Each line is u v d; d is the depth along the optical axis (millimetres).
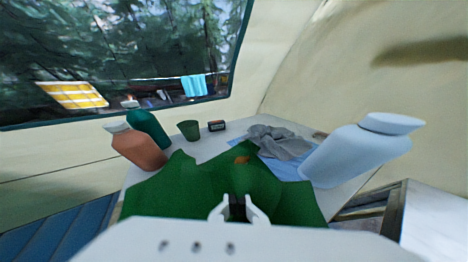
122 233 72
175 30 257
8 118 276
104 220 456
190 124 412
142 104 385
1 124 282
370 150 128
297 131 433
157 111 438
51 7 175
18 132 313
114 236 70
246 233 70
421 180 324
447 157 275
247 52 397
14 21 173
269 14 310
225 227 75
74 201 686
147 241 67
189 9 235
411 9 247
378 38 295
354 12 308
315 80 452
